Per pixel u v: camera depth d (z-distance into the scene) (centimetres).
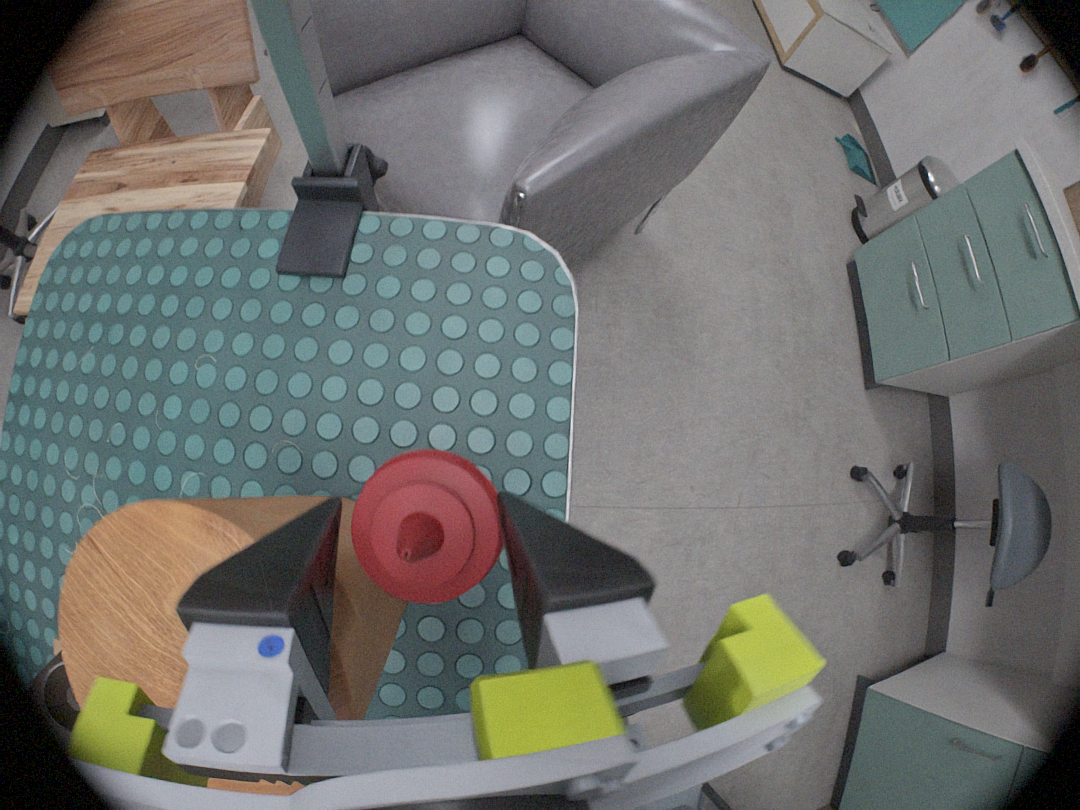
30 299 59.1
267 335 28.2
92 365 23.9
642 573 9.1
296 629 6.8
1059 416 90.4
